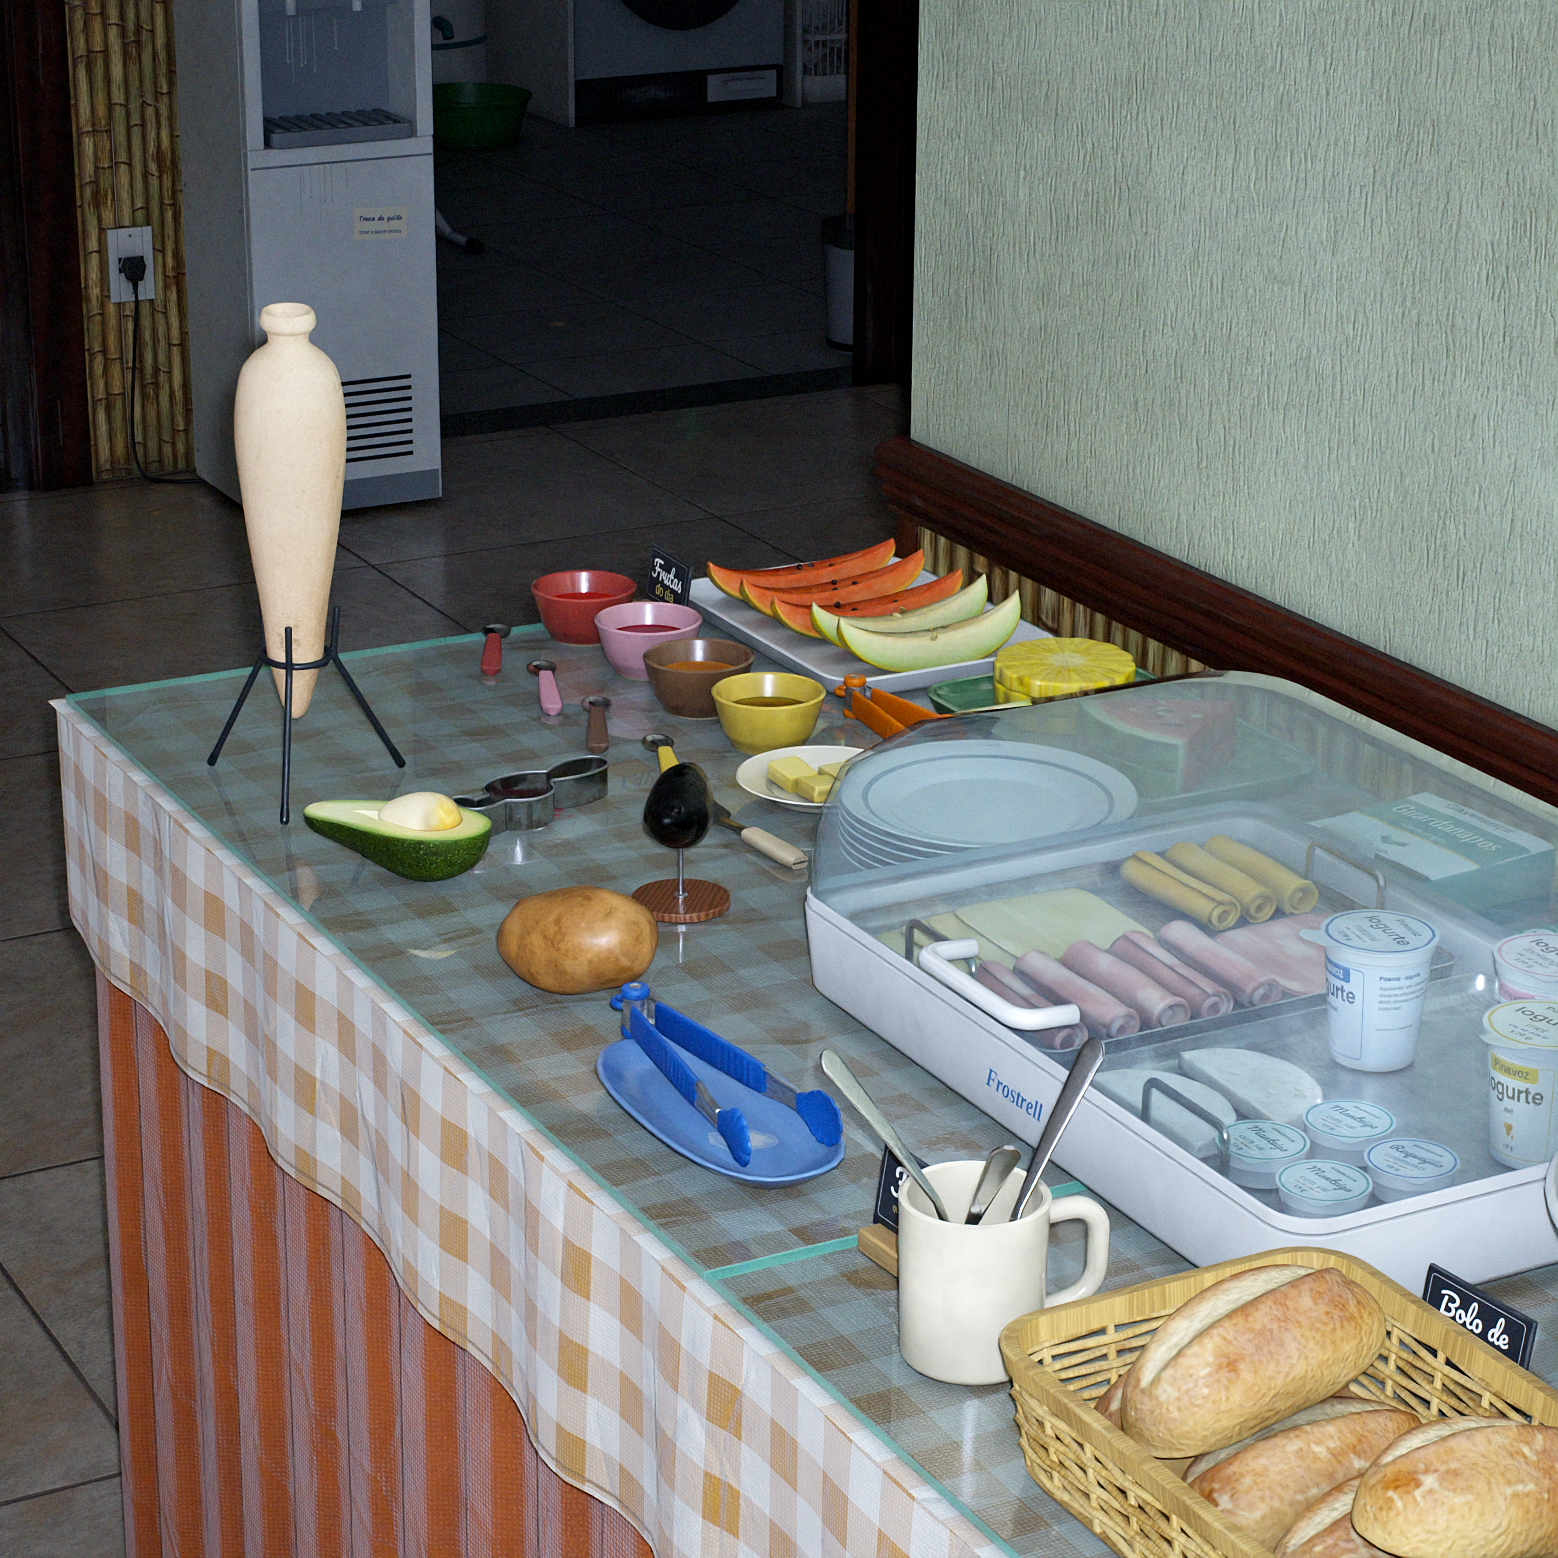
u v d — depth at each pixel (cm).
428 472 598.0
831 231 694.1
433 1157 211.7
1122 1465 156.2
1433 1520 146.6
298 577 240.5
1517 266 232.8
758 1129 198.8
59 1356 334.9
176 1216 267.4
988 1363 172.8
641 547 579.0
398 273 584.9
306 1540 249.7
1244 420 261.7
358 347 585.5
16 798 470.9
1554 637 235.3
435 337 591.4
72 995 412.0
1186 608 268.7
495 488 610.6
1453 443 241.3
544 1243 198.6
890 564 287.7
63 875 446.1
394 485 595.9
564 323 723.4
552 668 272.8
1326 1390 160.6
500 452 632.2
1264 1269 163.2
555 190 850.5
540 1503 210.8
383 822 232.7
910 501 302.1
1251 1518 156.9
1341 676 252.5
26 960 421.2
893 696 260.8
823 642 278.6
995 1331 172.3
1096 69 271.3
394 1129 217.0
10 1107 384.4
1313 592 257.6
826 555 575.7
